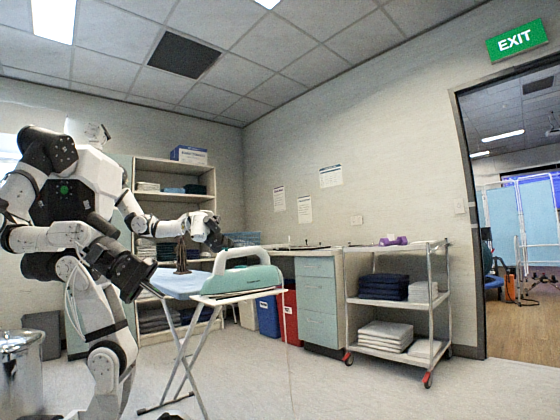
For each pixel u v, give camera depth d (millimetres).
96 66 2170
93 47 1929
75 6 1506
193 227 1108
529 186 3633
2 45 1705
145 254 2536
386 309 2226
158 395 1515
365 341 1863
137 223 1070
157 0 1588
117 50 2016
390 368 1733
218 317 2967
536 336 1800
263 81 2781
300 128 3105
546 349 1578
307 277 2176
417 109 2076
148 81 2540
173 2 1625
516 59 1514
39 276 800
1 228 548
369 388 1514
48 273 805
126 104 2868
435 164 1968
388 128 2282
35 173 641
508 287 2784
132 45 1989
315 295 2104
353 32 2047
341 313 1988
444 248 1895
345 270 1952
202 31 1946
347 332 1895
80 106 2518
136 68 2300
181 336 2598
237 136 3936
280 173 3336
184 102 3070
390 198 2261
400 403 1314
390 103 2263
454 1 1658
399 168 2203
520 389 1226
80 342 1951
